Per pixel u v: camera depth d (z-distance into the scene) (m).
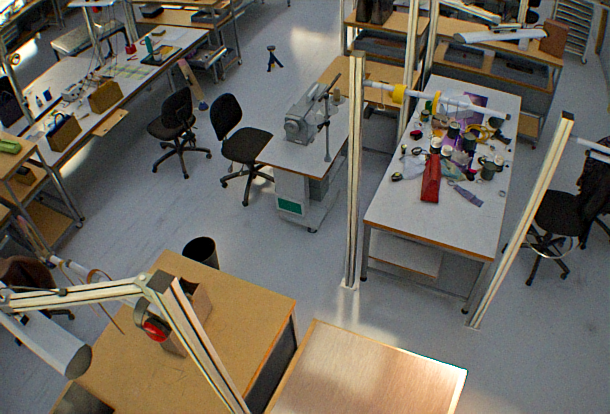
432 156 3.074
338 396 2.181
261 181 4.354
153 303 1.202
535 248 3.492
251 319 2.358
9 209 3.208
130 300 1.316
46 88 4.503
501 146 3.424
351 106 2.245
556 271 3.467
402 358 2.304
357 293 3.464
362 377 2.245
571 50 5.785
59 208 4.244
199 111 5.215
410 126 3.627
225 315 2.380
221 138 3.859
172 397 2.062
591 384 2.733
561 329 3.098
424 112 3.604
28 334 1.166
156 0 5.125
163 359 2.206
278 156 3.413
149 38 4.679
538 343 3.045
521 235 2.350
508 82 4.124
